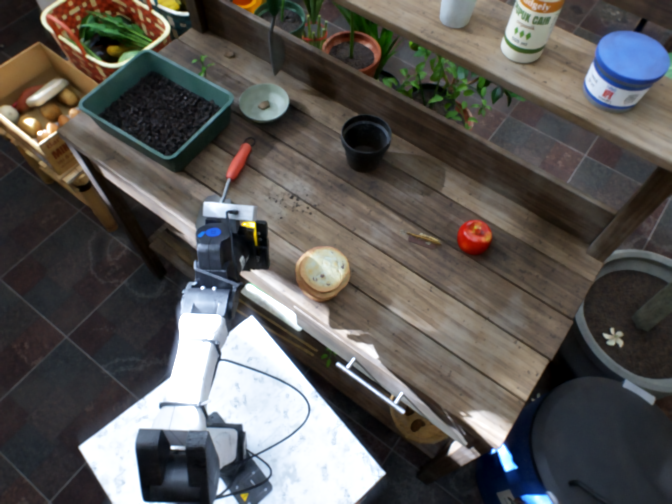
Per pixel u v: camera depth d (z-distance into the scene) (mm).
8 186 2314
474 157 1263
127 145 1358
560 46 907
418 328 1135
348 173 1328
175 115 1358
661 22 796
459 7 884
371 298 1174
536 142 2484
